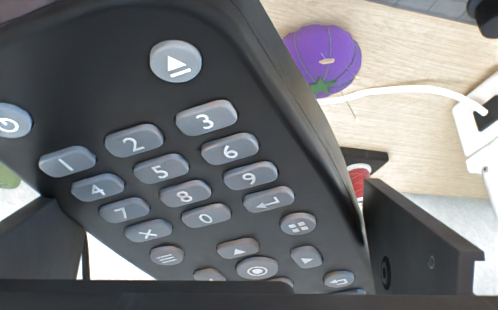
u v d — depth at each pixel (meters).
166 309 0.078
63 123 0.116
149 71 0.105
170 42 0.100
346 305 0.081
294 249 0.161
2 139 0.119
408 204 0.138
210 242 0.156
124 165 0.128
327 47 0.422
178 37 0.099
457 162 0.685
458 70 0.518
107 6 0.094
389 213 0.145
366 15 0.443
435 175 0.712
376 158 0.634
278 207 0.143
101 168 0.128
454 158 0.675
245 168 0.129
